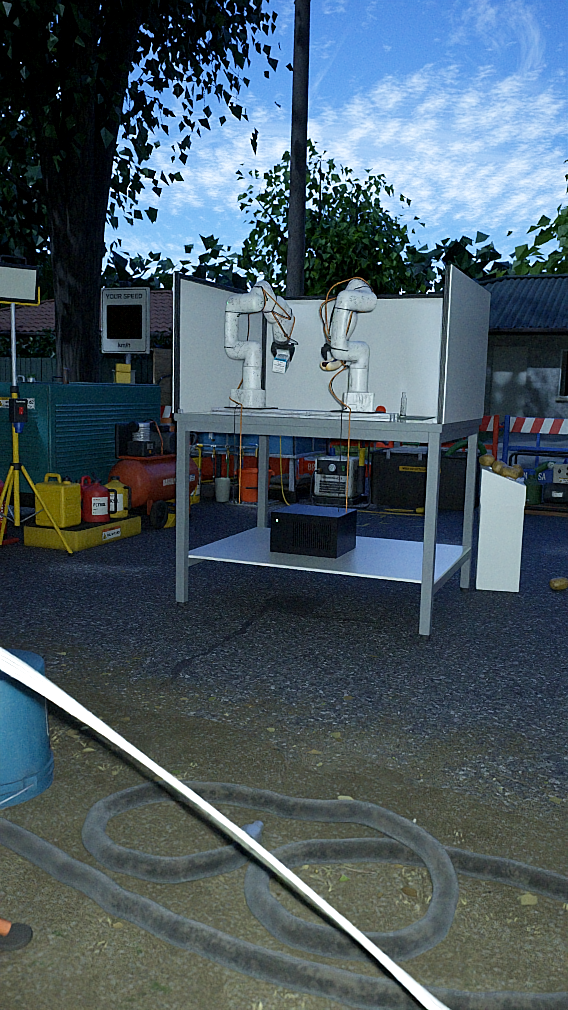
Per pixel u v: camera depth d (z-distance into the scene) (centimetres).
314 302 441.3
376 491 737.6
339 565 368.4
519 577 423.8
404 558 387.4
